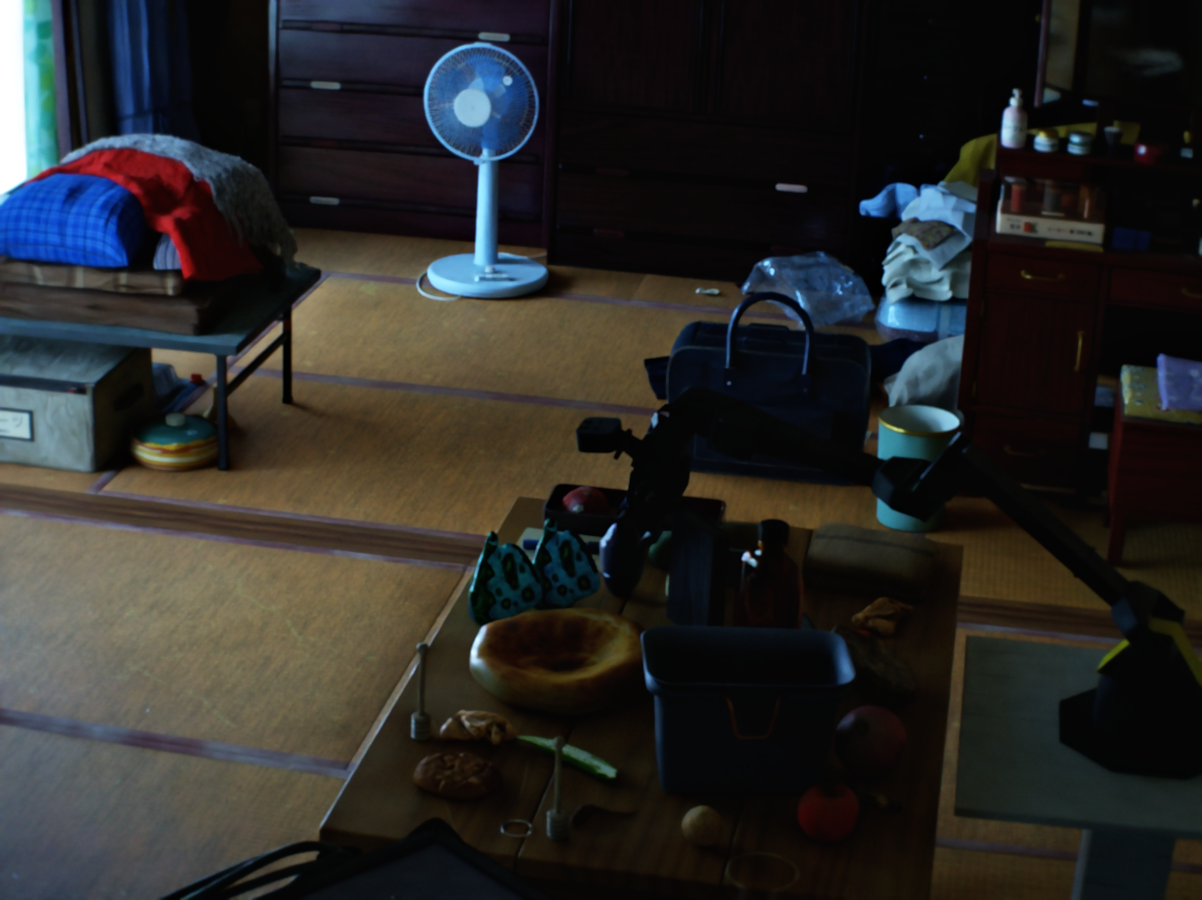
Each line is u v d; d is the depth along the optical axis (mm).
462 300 6132
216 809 3504
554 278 6369
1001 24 6003
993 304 4745
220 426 4832
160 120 6287
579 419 5277
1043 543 2396
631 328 5959
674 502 2650
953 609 2677
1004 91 6072
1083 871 2465
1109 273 4671
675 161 6323
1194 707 2366
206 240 4791
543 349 5761
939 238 5796
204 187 4946
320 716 3822
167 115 6308
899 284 5827
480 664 2406
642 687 2396
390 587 4339
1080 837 3531
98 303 4771
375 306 6048
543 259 6551
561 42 6261
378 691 3922
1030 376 4785
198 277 4696
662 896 2129
